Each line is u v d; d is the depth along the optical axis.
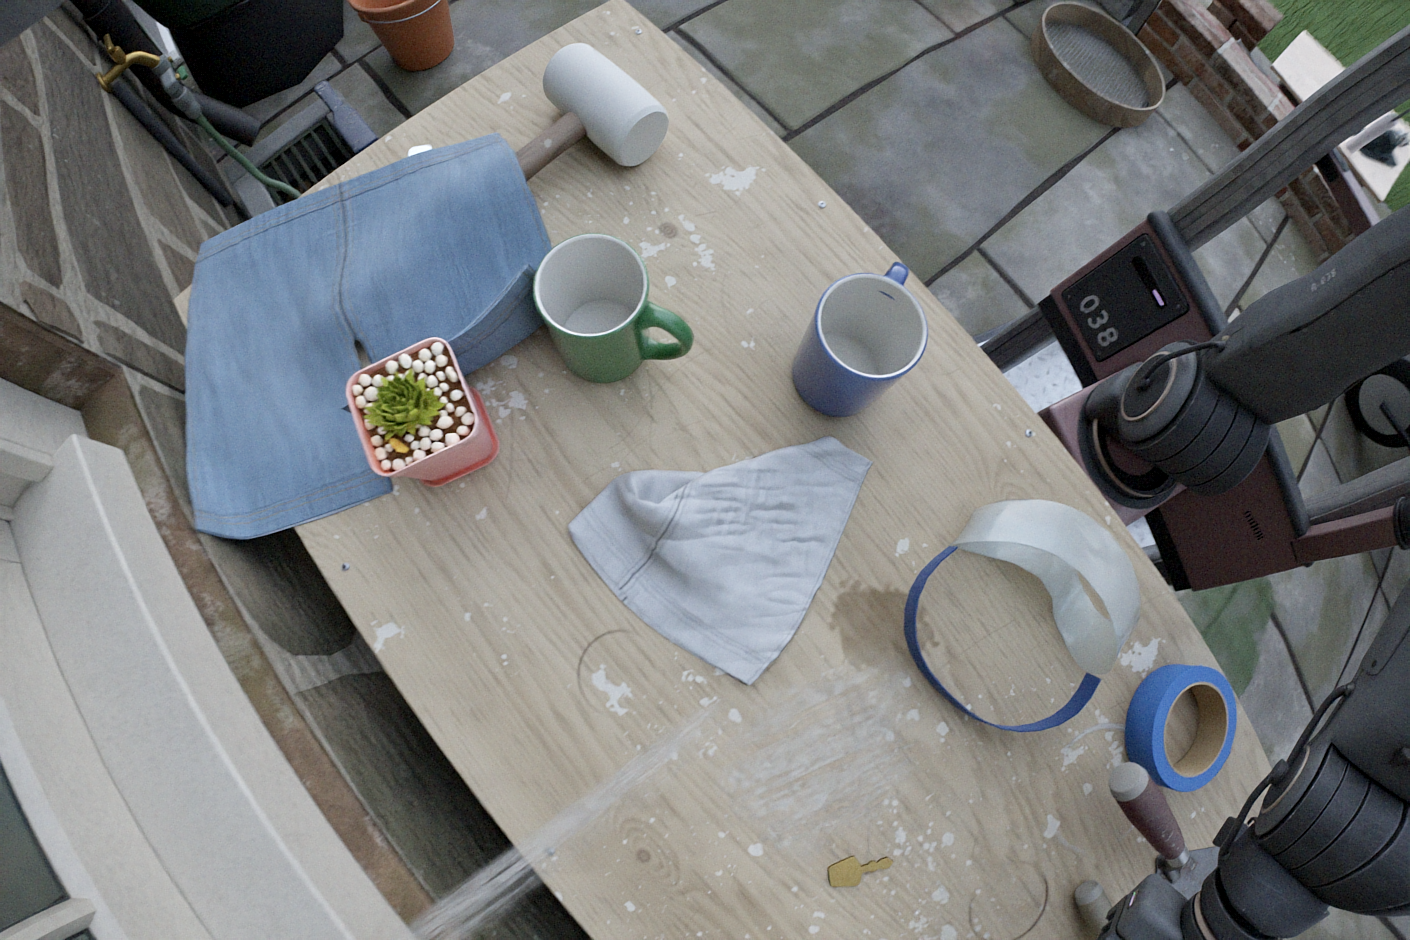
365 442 0.397
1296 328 0.361
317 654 0.474
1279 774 0.237
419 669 0.448
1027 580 0.467
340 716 0.438
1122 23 1.539
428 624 0.454
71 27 0.667
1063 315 0.726
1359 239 0.283
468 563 0.464
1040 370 1.087
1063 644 0.457
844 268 0.515
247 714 0.387
